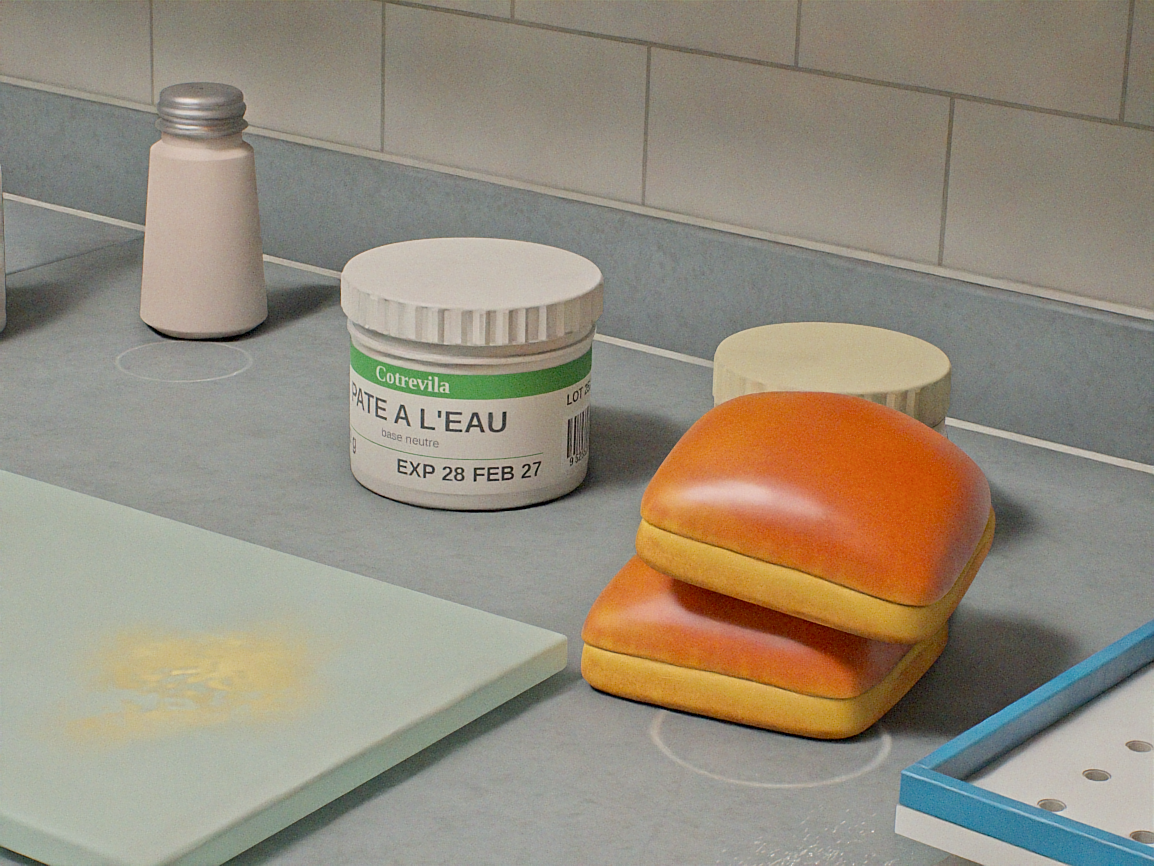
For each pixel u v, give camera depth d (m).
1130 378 1.108
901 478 0.852
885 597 0.835
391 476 1.048
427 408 1.032
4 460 1.082
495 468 1.039
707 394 1.189
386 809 0.810
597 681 0.888
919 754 0.857
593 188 1.253
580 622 0.948
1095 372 1.116
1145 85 1.084
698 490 0.851
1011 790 0.731
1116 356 1.109
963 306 1.144
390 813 0.808
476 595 0.968
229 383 1.182
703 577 0.851
